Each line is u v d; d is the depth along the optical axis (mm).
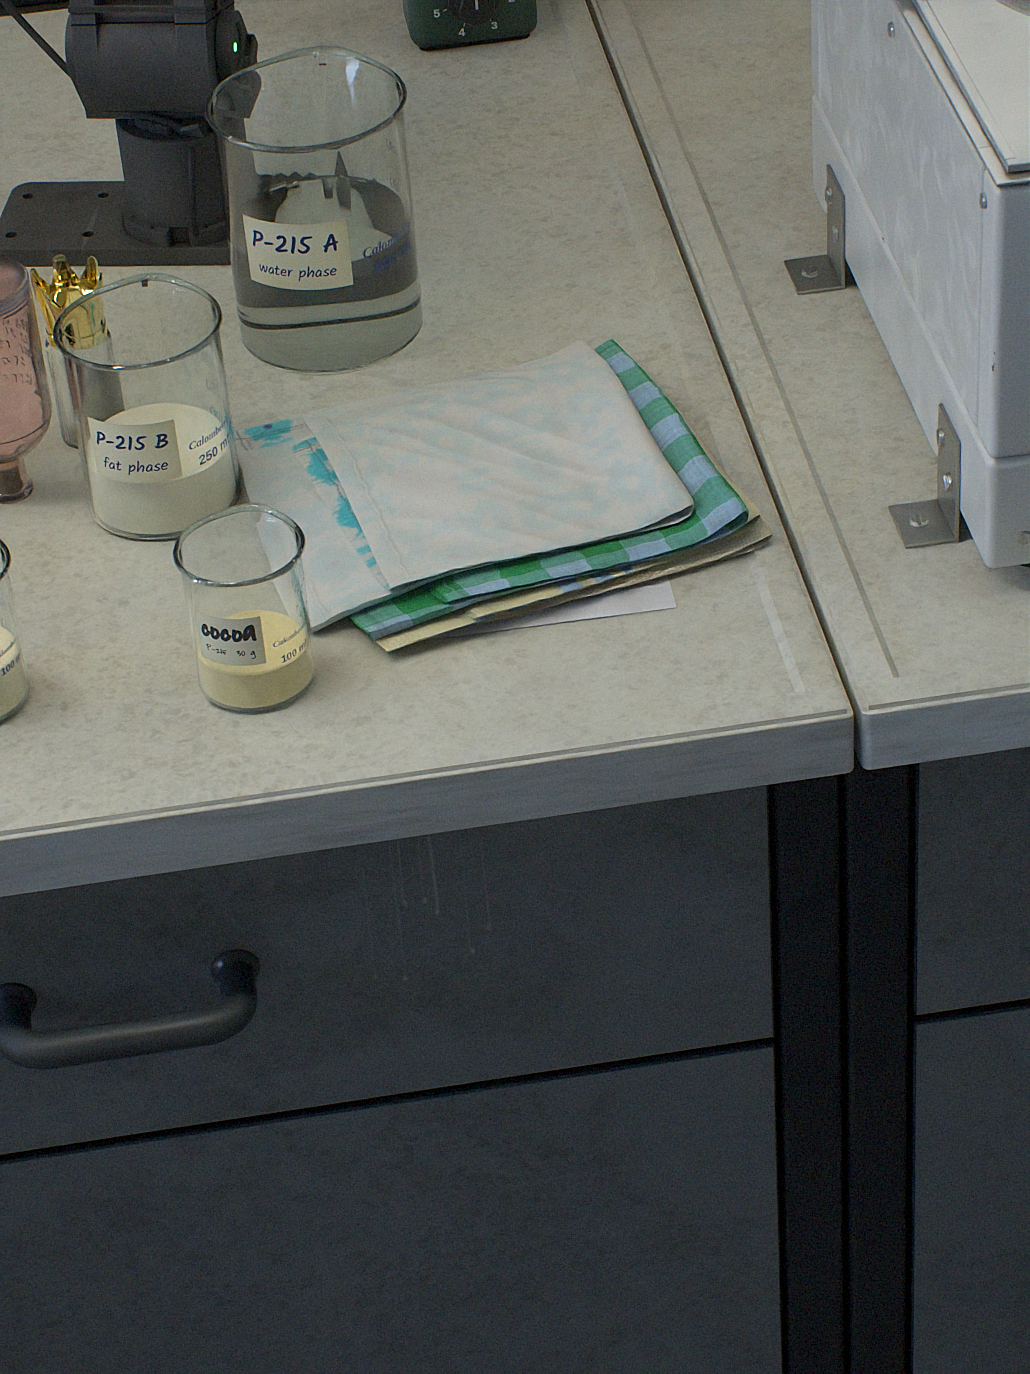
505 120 1776
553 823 1398
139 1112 1462
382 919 1416
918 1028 1502
